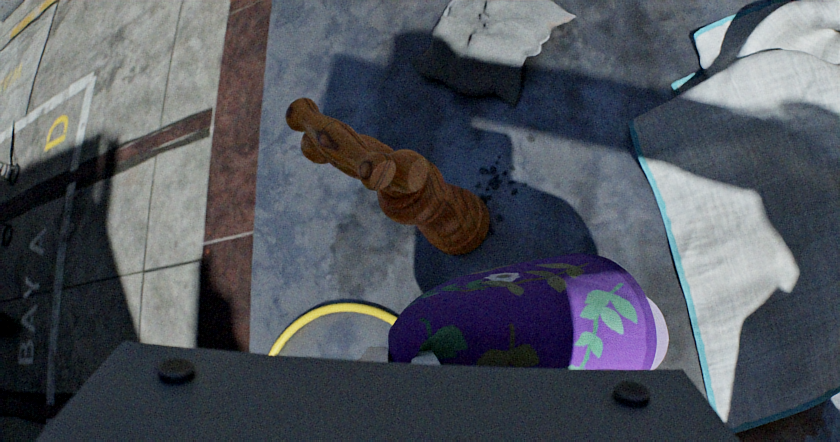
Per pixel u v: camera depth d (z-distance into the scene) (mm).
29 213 2548
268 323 553
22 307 2387
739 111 378
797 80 355
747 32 404
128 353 96
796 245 352
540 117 475
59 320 2198
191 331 1803
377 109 555
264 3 2041
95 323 2064
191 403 83
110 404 80
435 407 88
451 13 503
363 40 586
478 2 504
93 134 2400
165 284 1914
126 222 2108
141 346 98
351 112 569
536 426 84
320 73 602
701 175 398
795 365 338
